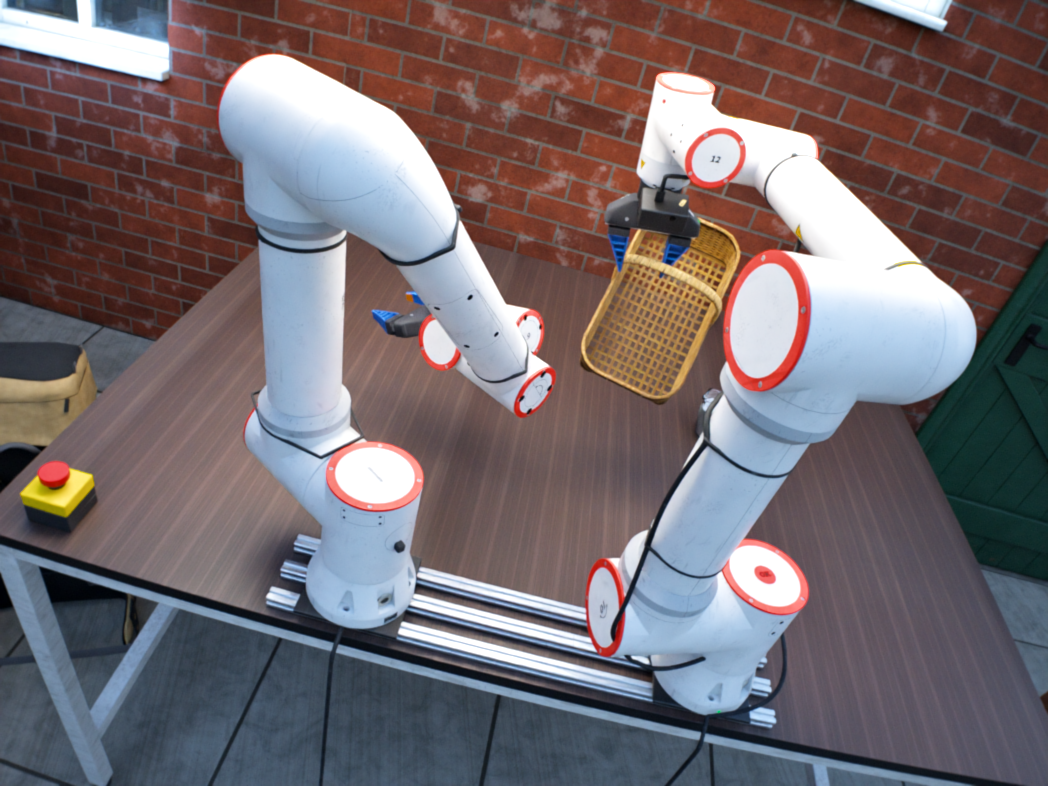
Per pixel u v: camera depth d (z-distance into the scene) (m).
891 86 1.811
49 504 0.903
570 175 2.087
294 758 1.596
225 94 0.637
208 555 0.964
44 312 2.650
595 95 1.945
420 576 1.001
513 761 1.718
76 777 1.433
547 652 0.973
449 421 1.322
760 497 0.656
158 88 2.096
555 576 1.085
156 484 1.039
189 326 1.363
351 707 1.731
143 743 1.531
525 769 1.708
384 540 0.831
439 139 2.079
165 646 1.731
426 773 1.644
